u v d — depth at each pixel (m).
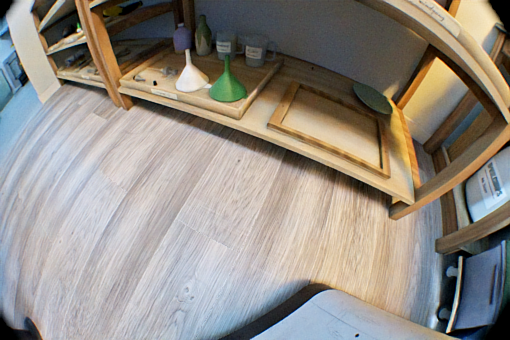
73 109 0.671
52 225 0.351
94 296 0.281
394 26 0.402
